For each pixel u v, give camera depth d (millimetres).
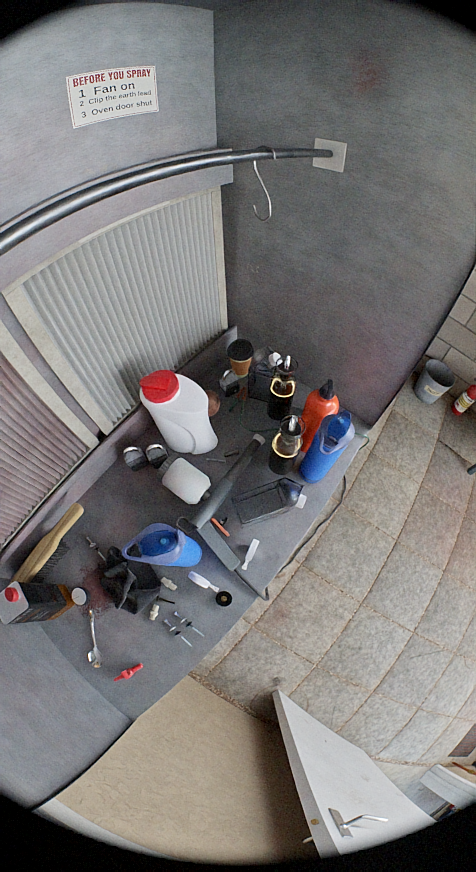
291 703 823
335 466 721
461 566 1179
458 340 1512
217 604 541
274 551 608
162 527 412
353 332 604
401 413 1750
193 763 340
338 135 285
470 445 1606
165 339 667
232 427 785
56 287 364
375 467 1550
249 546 615
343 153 308
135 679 422
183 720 566
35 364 422
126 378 633
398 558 1257
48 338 396
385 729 679
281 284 638
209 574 579
